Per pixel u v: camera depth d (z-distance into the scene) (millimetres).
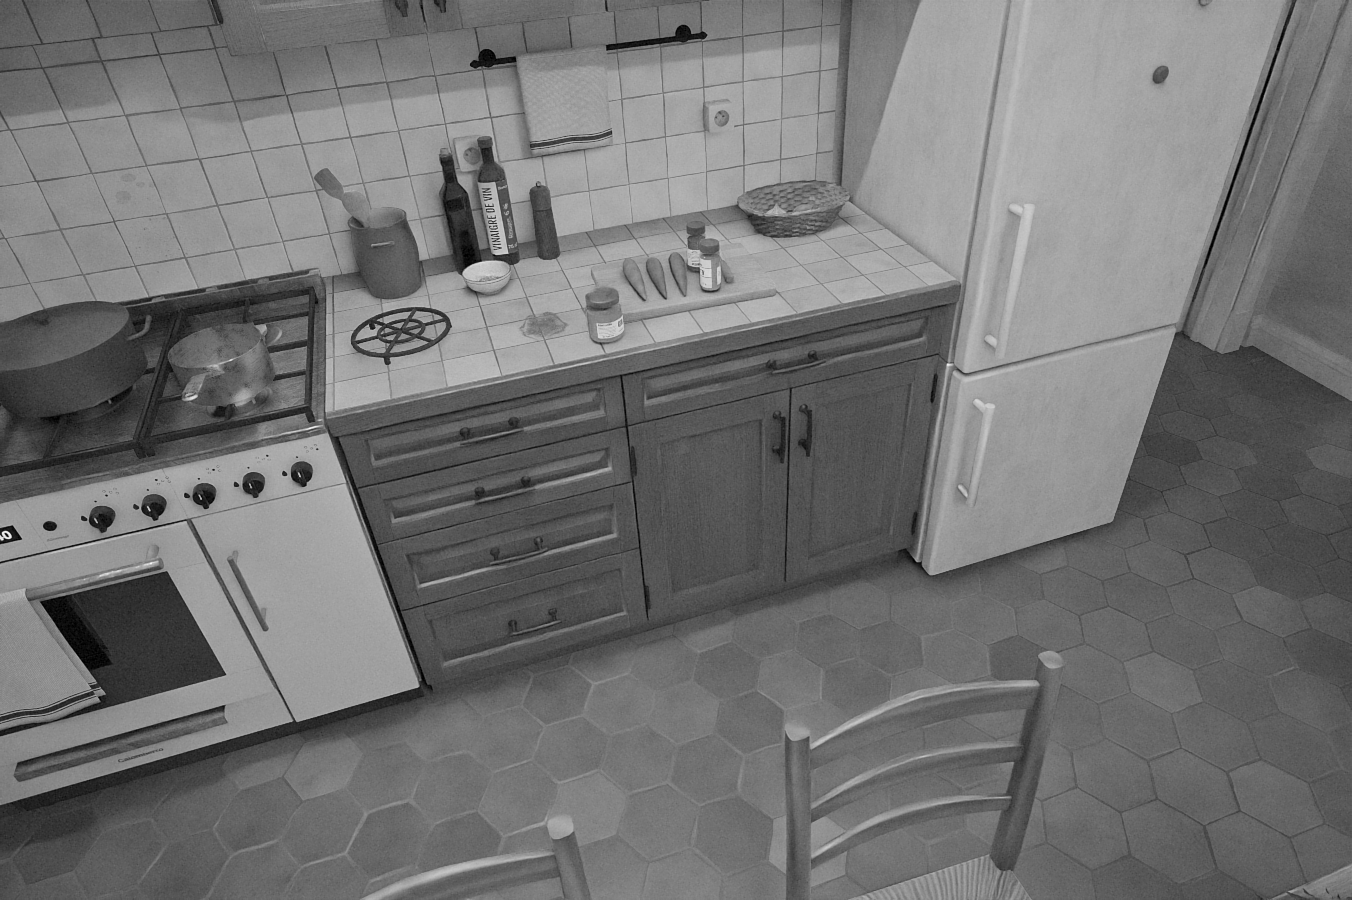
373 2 1451
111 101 1695
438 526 1790
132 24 1638
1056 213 1763
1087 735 1961
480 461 1734
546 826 1849
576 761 1971
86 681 1652
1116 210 1810
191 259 1903
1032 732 1115
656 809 1867
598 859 1785
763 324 1734
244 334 1653
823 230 2096
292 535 1670
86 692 1640
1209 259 3161
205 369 1517
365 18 1460
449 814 1882
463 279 1974
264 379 1598
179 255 1891
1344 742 1915
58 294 1857
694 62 2015
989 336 1884
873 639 2213
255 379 1579
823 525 2176
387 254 1837
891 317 1867
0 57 1603
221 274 1941
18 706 1605
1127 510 2556
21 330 1575
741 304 1809
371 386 1619
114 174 1766
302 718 1947
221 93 1747
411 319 1779
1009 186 1688
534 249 2090
